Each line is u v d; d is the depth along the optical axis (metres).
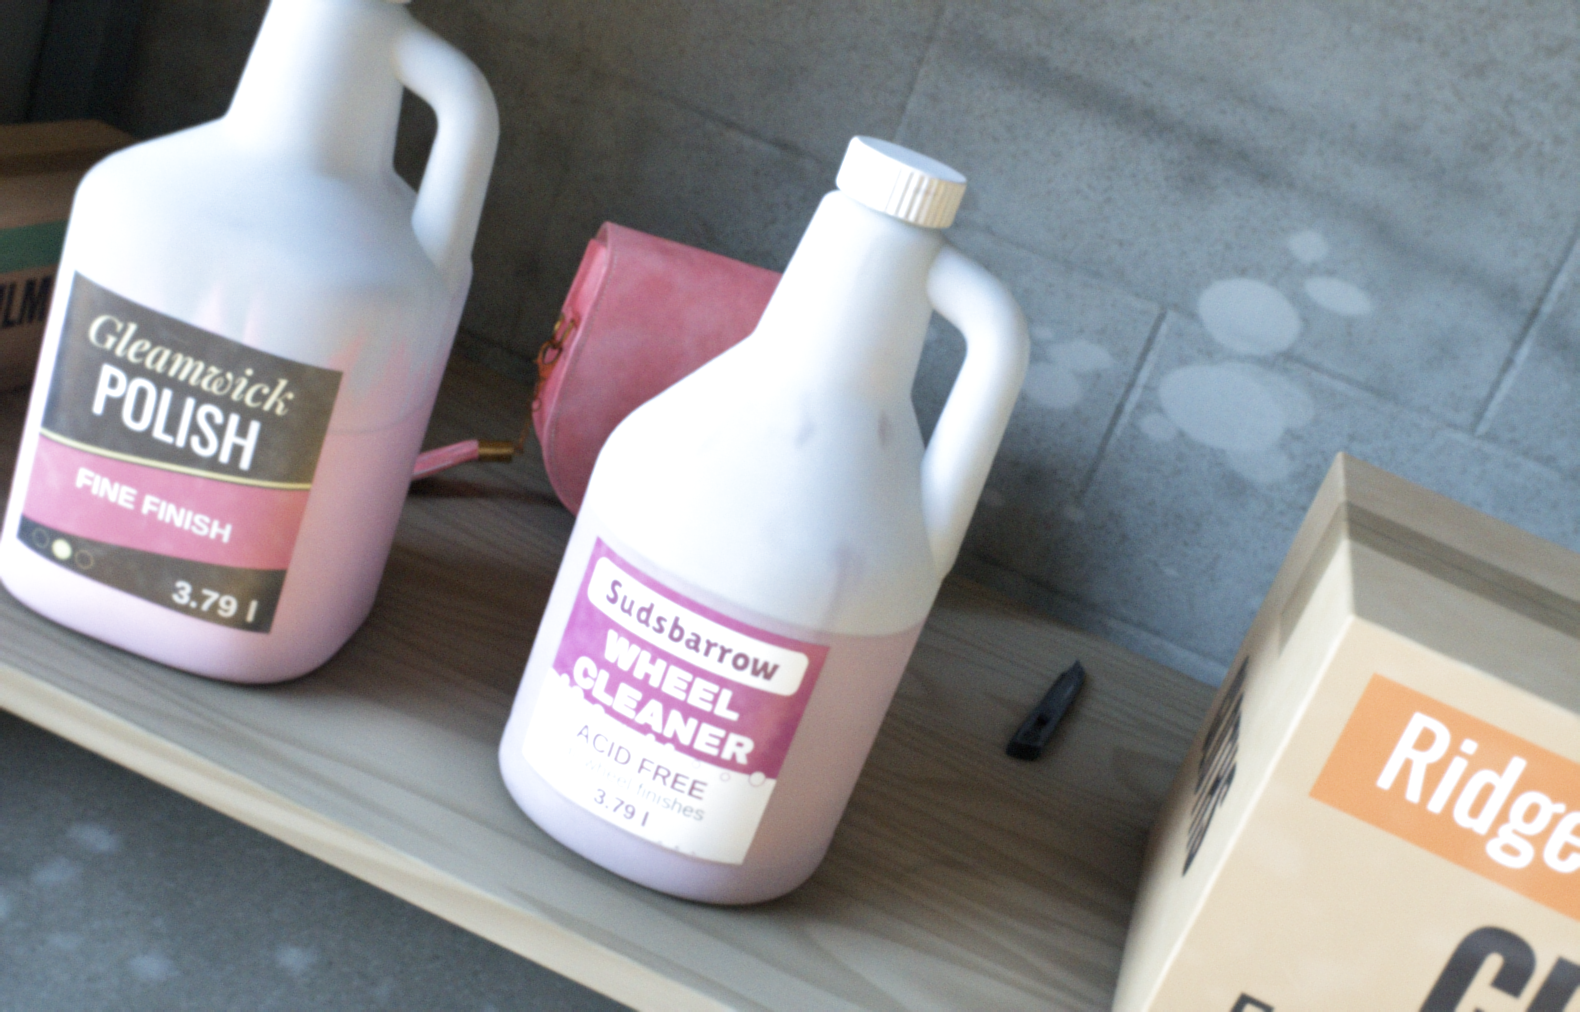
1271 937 0.624
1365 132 1.045
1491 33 1.015
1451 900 0.603
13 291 0.850
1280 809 0.611
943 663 1.000
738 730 0.657
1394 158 1.045
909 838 0.801
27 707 0.673
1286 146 1.057
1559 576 0.751
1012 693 0.996
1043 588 1.169
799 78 1.112
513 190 1.175
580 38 1.137
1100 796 0.914
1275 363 1.093
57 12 1.142
